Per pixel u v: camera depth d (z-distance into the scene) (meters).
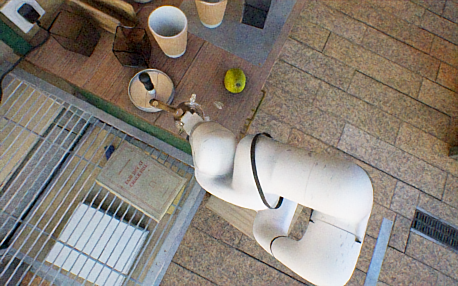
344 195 0.282
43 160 0.993
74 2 0.650
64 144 1.067
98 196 1.080
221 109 0.689
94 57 0.690
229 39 0.747
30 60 0.669
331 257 0.330
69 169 1.096
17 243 1.004
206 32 0.745
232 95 0.703
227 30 0.754
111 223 1.013
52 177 1.096
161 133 0.927
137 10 0.741
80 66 0.679
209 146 0.398
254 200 0.367
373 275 1.437
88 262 0.970
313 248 0.346
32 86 0.746
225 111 0.689
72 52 0.687
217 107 0.690
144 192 0.587
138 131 0.651
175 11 0.639
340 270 0.326
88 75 0.675
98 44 0.701
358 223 0.341
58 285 1.267
